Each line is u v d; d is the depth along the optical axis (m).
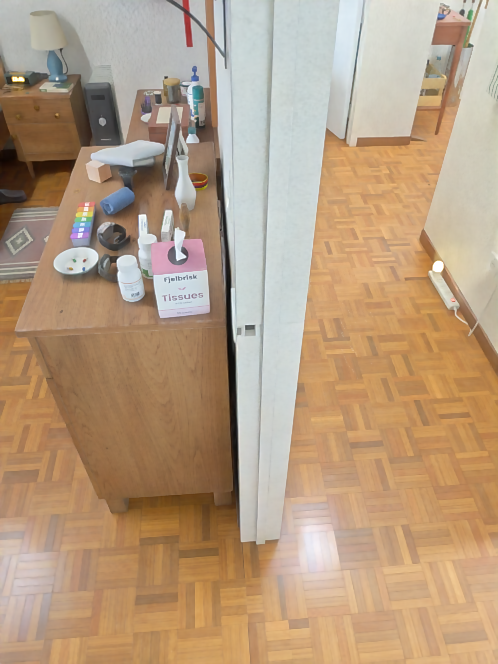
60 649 1.423
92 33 3.127
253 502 1.455
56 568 1.584
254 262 0.845
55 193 3.277
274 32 0.592
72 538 1.654
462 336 2.337
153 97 2.382
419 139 3.854
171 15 2.301
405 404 2.054
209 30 1.642
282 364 1.035
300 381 2.140
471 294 2.365
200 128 2.110
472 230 2.322
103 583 1.553
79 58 3.221
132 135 2.071
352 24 3.341
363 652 1.420
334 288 2.585
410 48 3.336
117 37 2.347
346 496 1.764
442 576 1.570
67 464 1.851
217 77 1.607
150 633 1.454
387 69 3.420
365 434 1.949
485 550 1.628
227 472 1.583
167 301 1.067
